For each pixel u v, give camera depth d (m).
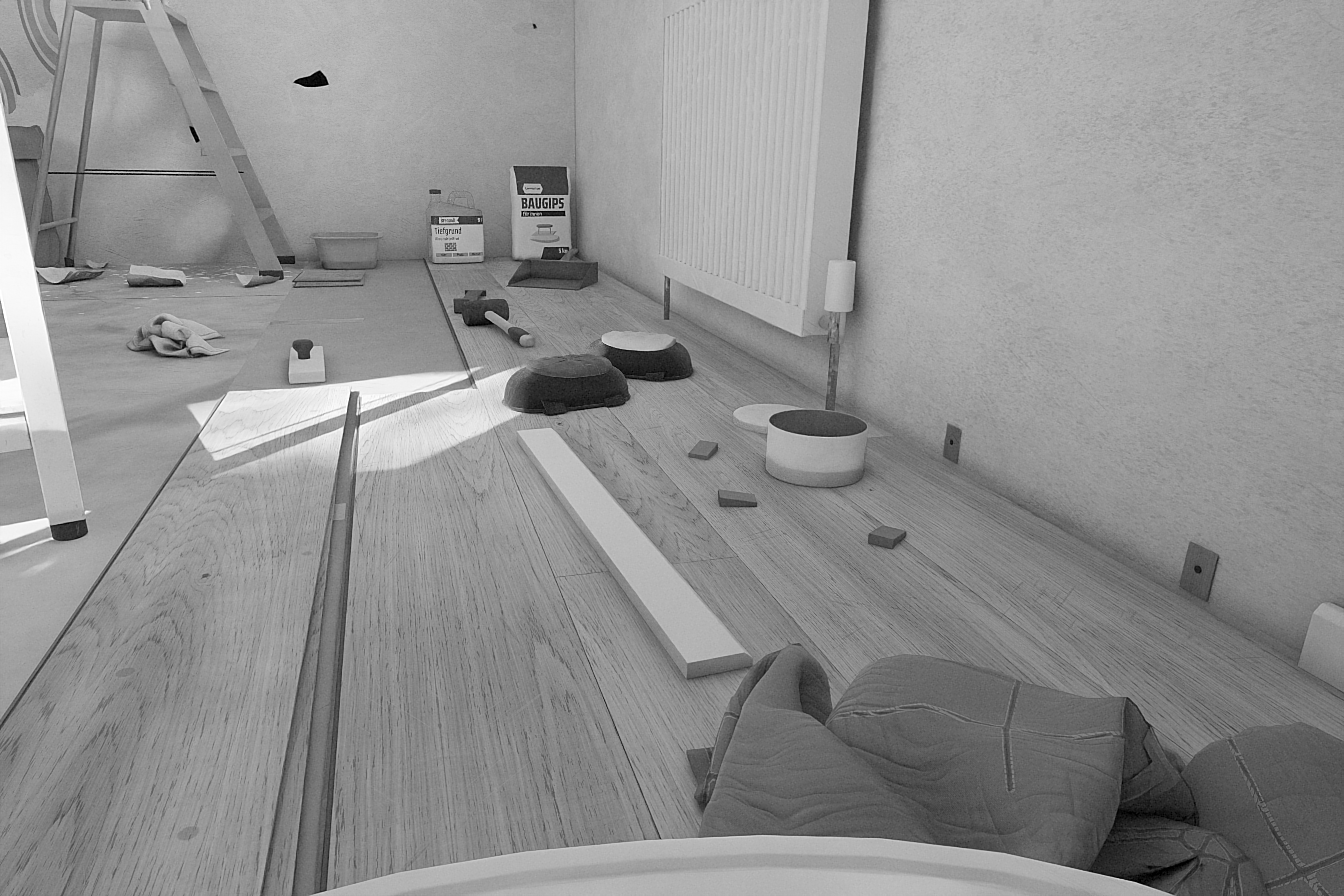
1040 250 1.016
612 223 2.925
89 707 0.639
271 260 2.767
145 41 2.906
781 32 1.391
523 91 3.284
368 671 0.702
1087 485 0.973
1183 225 0.832
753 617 0.797
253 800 0.552
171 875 0.494
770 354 1.769
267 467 1.121
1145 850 0.439
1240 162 0.772
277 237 3.123
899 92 1.267
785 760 0.473
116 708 0.638
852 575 0.881
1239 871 0.425
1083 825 0.402
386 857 0.519
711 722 0.648
